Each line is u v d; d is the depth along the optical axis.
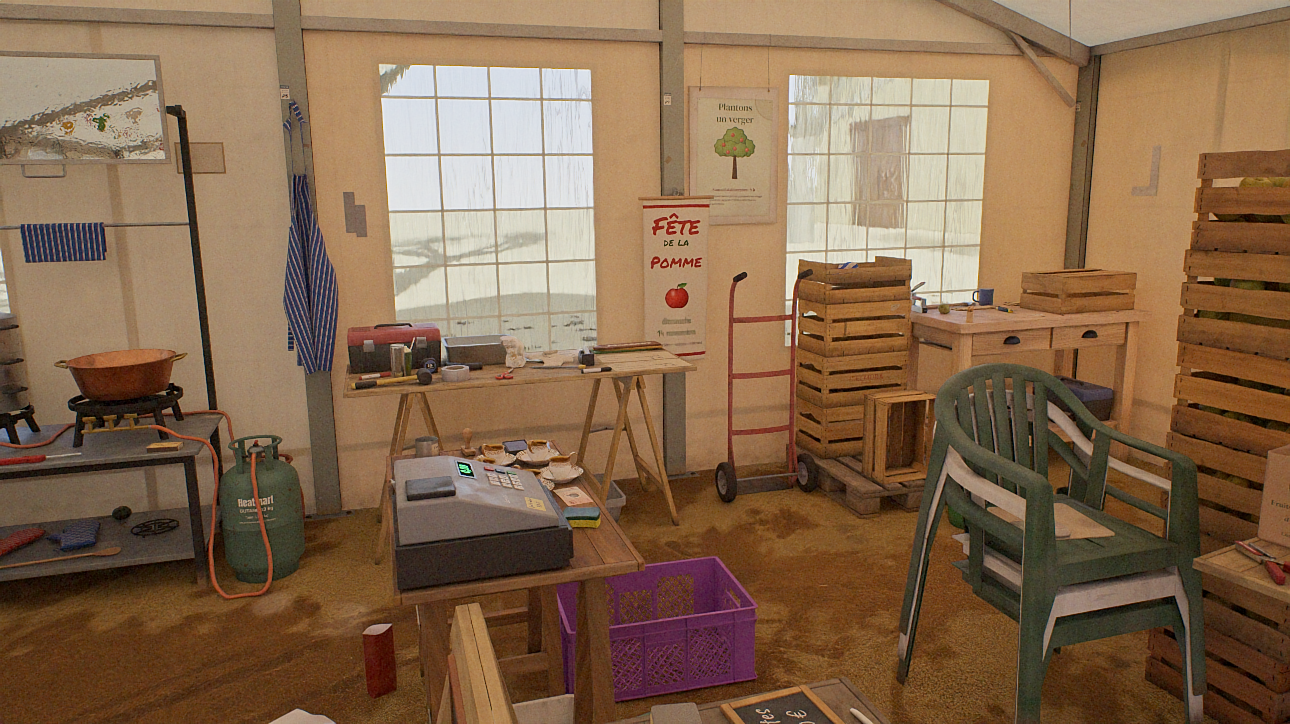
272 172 3.958
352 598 3.385
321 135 3.991
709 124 4.504
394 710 2.651
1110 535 2.382
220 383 4.050
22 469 3.191
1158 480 2.408
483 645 1.577
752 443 4.926
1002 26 4.822
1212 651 2.537
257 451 3.522
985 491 2.364
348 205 4.074
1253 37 4.153
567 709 2.517
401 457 2.629
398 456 2.639
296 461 4.207
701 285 4.580
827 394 4.497
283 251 4.028
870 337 4.865
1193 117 4.482
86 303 3.838
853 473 4.327
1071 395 2.689
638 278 4.555
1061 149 5.188
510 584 1.792
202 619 3.235
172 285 3.924
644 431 4.713
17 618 3.262
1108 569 2.259
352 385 3.534
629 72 4.357
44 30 3.617
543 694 2.724
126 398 3.454
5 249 3.710
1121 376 4.781
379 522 4.151
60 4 3.617
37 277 3.766
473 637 1.606
